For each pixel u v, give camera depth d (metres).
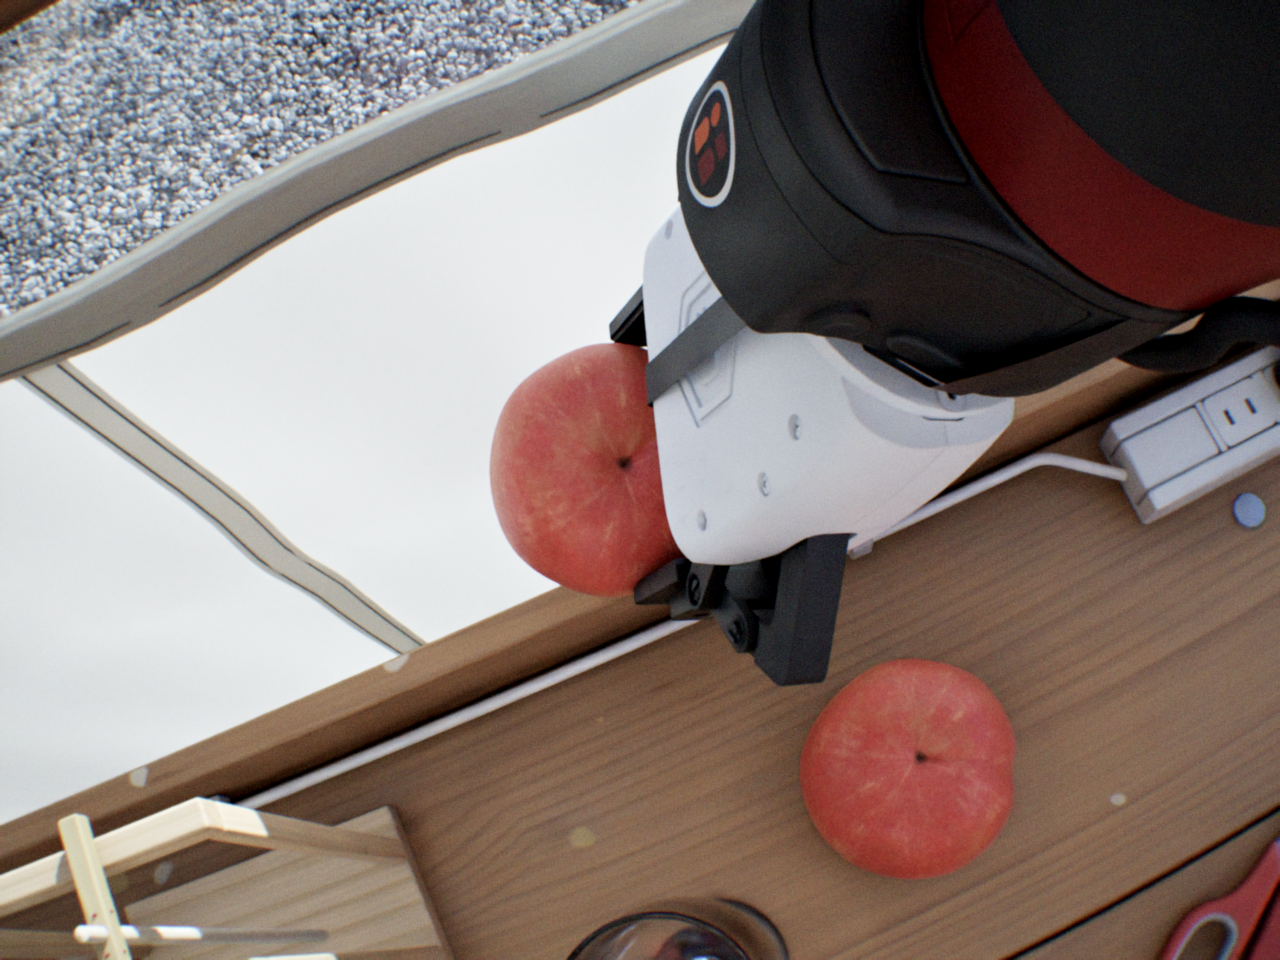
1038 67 0.163
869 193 0.184
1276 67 0.132
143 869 0.515
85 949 0.436
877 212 0.184
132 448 0.435
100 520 0.478
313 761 0.517
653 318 0.347
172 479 0.469
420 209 0.390
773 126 0.191
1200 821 0.467
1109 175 0.169
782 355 0.275
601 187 0.411
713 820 0.495
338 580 0.620
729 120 0.205
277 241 0.365
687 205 0.226
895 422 0.258
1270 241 0.165
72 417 0.401
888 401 0.257
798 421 0.272
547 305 0.482
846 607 0.517
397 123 0.343
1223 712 0.480
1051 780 0.482
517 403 0.394
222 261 0.359
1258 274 0.178
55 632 0.546
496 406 0.530
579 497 0.379
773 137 0.192
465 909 0.494
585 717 0.515
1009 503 0.523
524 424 0.387
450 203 0.394
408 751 0.519
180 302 0.363
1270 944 0.435
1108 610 0.502
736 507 0.301
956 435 0.263
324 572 0.602
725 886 0.485
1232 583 0.498
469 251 0.423
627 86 0.369
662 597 0.390
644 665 0.520
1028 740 0.489
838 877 0.481
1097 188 0.173
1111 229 0.178
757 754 0.502
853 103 0.186
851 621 0.515
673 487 0.334
